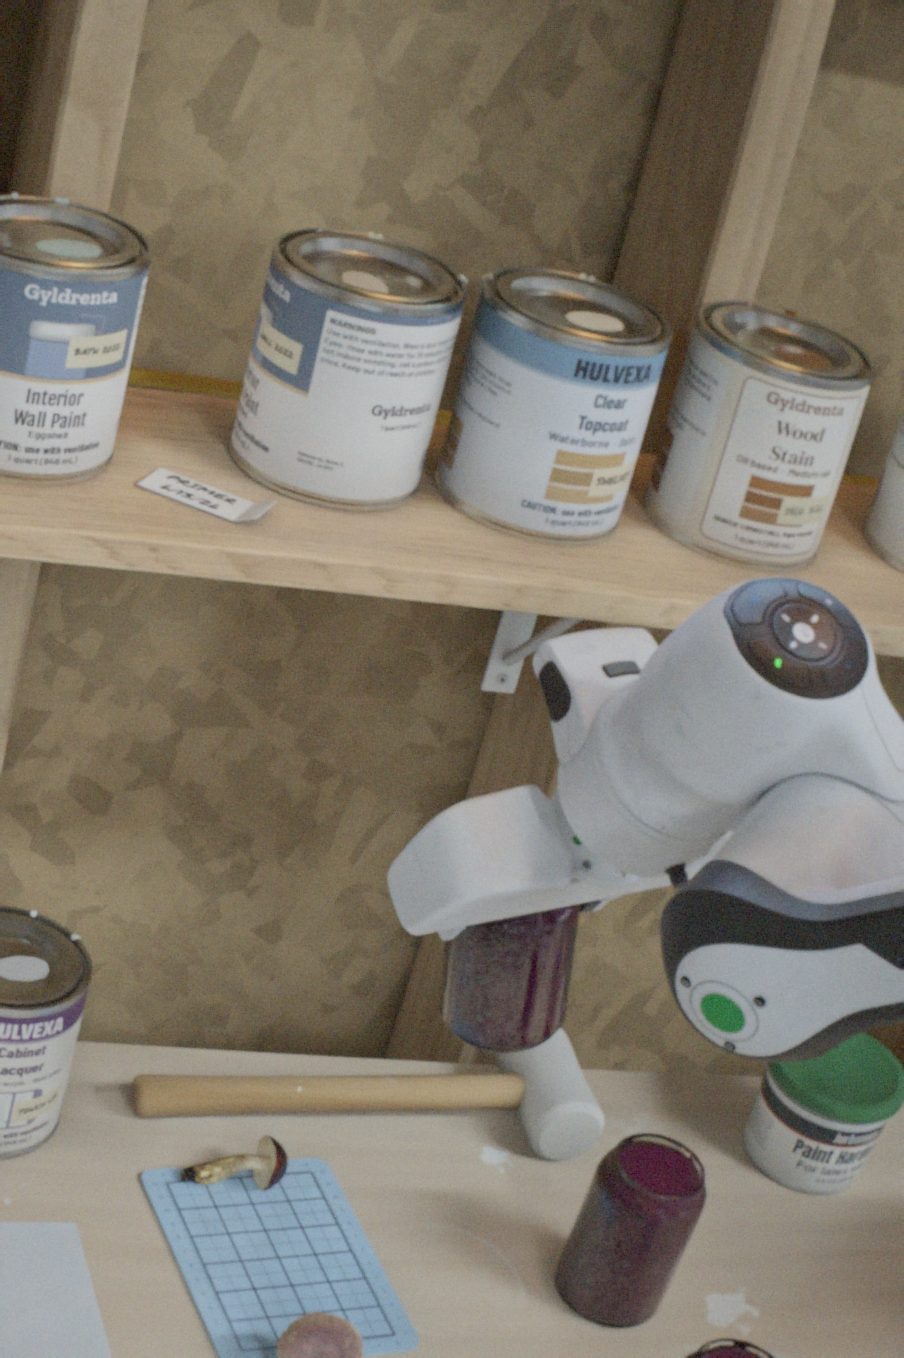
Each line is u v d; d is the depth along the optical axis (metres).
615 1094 1.742
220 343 1.595
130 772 1.768
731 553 1.381
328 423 1.326
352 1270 1.539
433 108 1.518
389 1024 1.918
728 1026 1.068
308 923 1.856
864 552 1.436
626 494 1.442
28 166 1.451
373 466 1.340
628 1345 1.517
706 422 1.361
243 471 1.374
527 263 1.581
